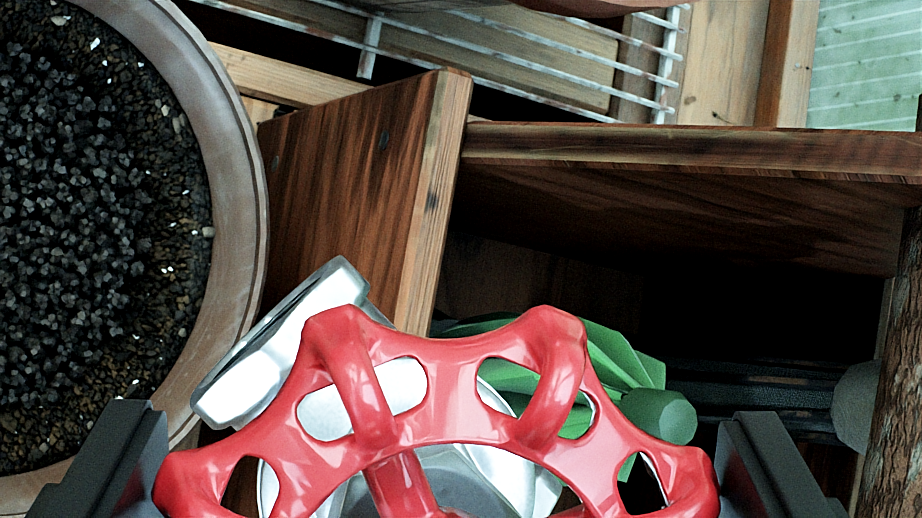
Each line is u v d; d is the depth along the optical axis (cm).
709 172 30.6
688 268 49.4
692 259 46.6
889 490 28.7
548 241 48.7
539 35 55.7
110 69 38.6
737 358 41.8
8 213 37.7
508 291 51.6
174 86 38.9
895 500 28.6
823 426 38.0
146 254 40.3
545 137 33.5
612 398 31.9
